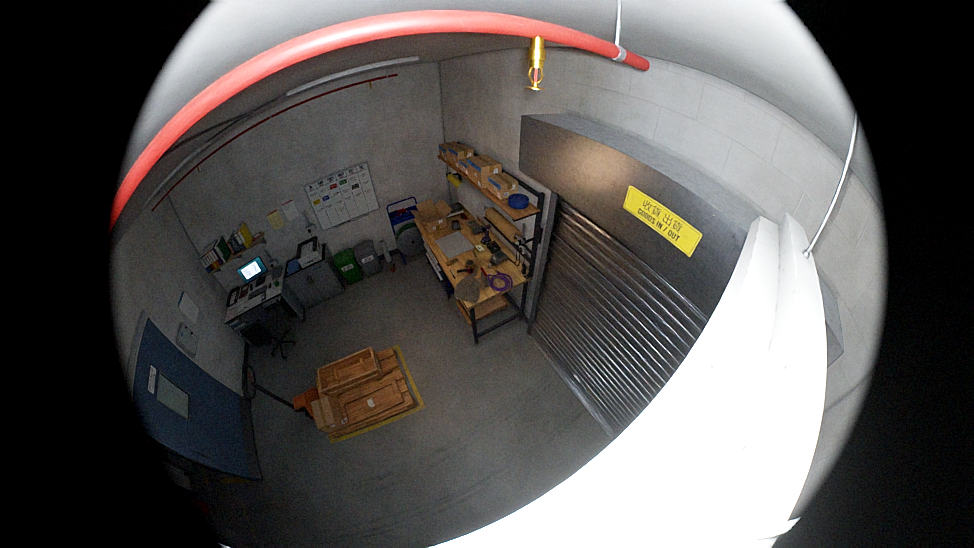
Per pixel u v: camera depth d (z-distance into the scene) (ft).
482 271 8.273
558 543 0.203
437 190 12.809
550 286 7.709
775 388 0.228
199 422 2.410
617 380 6.093
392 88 8.067
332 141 8.087
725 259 1.969
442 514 5.075
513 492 5.784
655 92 2.688
